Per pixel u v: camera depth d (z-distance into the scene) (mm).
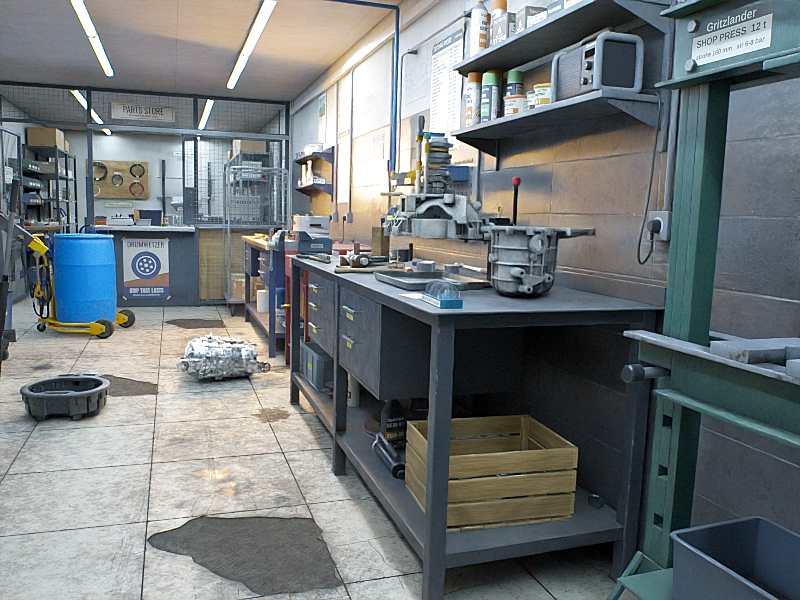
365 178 4991
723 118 1374
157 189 11906
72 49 5584
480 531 2001
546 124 2442
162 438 3317
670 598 1368
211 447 3212
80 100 7903
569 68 2076
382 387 2272
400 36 4207
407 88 4100
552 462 2047
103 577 2040
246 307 6831
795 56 1097
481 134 2792
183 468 2938
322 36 5022
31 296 5919
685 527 1496
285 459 3088
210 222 7816
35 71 6514
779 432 1139
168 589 1989
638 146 2068
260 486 2771
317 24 4705
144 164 11734
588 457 2349
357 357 2530
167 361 5015
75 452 3085
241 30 4905
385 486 2318
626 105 1901
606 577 2126
